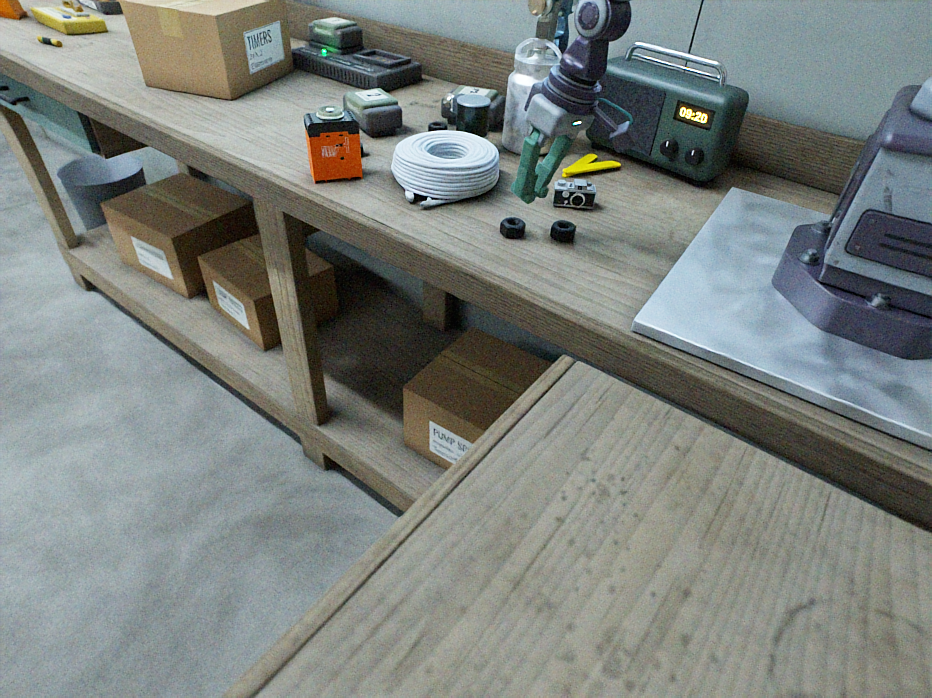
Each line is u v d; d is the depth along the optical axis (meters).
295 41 1.600
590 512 0.484
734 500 0.500
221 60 1.154
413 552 0.448
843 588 0.442
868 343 0.642
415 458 1.398
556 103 0.674
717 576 0.445
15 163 2.914
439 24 1.345
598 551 0.457
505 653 0.394
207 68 1.175
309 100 1.231
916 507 0.545
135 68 1.347
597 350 0.690
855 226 0.602
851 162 0.966
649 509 0.489
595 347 0.690
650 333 0.660
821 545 0.470
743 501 0.500
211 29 1.121
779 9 0.943
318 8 1.523
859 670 0.399
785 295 0.710
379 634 0.400
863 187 0.581
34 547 1.366
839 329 0.652
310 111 1.180
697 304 0.692
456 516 0.474
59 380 1.783
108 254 2.010
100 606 1.267
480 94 1.127
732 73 1.028
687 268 0.753
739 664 0.395
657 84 0.953
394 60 1.354
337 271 2.002
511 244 0.816
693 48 1.047
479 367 1.361
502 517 0.475
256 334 1.646
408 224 0.844
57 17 1.509
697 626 0.414
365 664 0.384
